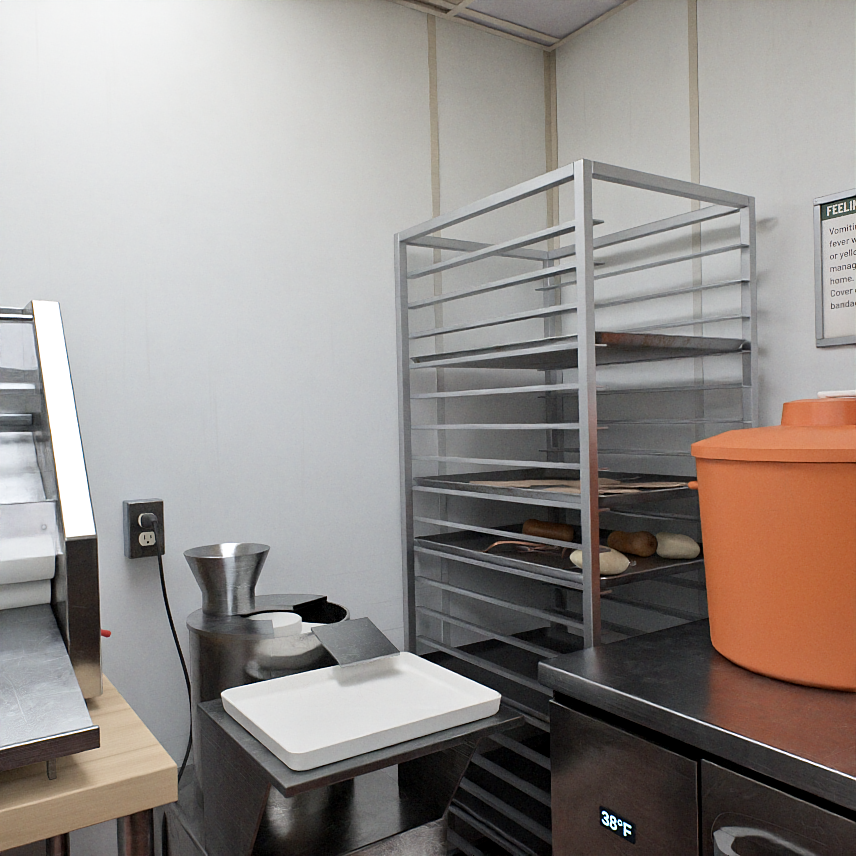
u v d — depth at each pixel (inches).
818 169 64.62
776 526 44.94
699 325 74.61
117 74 64.32
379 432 78.18
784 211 67.22
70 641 43.20
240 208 70.15
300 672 55.73
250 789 44.28
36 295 61.04
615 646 53.72
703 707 42.31
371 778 61.46
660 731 42.71
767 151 68.36
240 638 54.73
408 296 80.02
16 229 60.26
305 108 73.62
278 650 55.09
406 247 79.87
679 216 72.20
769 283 68.59
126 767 36.67
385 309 78.52
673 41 76.22
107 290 63.94
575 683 48.07
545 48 89.58
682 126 75.66
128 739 39.92
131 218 64.96
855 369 62.63
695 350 64.86
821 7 63.99
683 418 76.64
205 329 68.42
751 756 38.06
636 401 81.51
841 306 63.07
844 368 63.36
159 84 66.19
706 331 74.13
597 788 48.14
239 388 70.14
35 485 48.84
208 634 55.65
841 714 40.88
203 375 68.34
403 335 76.64
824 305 64.23
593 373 56.11
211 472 68.76
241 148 70.18
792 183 66.54
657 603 80.05
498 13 82.02
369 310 77.50
